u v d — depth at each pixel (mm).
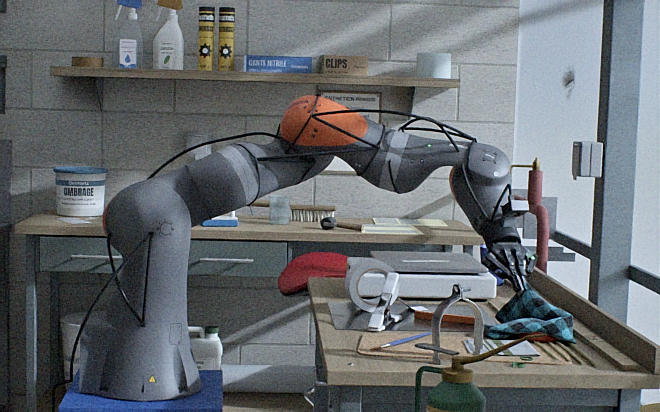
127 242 2313
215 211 2453
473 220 2449
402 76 4082
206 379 2527
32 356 3638
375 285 2686
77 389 2401
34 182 4049
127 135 4050
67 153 4045
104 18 4004
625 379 2012
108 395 2337
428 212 4136
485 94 4104
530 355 2123
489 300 2741
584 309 2470
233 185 2416
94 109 4034
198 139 4009
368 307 2531
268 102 4065
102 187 3890
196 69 4040
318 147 2483
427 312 2462
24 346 4105
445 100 4099
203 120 4059
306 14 4041
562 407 2078
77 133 4040
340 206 4117
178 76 3841
